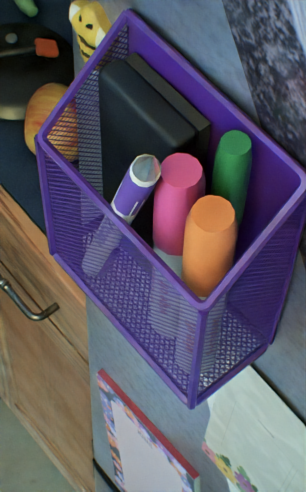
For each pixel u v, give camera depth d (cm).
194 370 40.5
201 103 38.0
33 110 96.8
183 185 35.6
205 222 34.8
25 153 102.2
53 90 97.3
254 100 35.3
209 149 39.6
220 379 44.5
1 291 131.1
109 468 91.3
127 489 86.9
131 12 38.2
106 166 43.4
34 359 138.6
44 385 143.2
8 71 104.4
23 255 107.6
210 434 60.7
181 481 70.8
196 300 36.5
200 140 38.3
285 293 41.6
